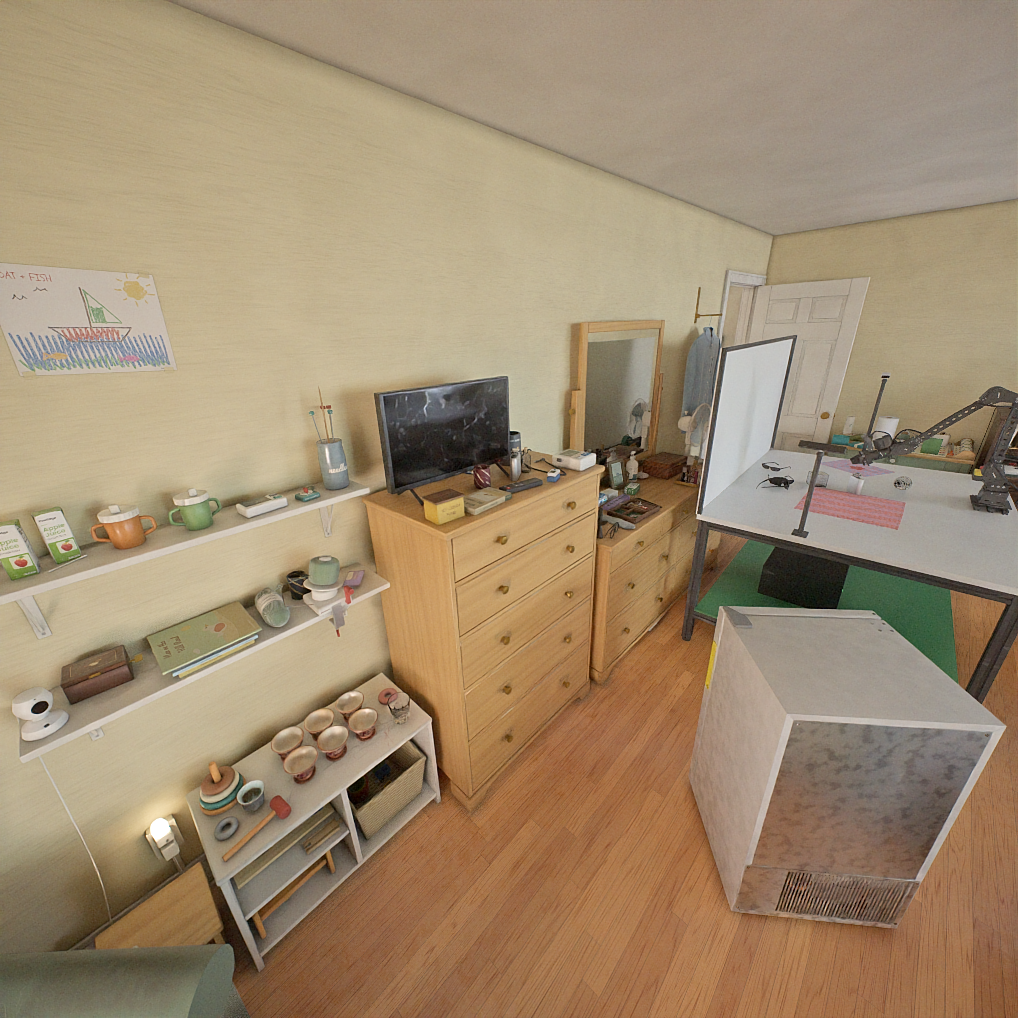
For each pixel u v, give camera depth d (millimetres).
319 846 1393
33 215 898
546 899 1449
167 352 1099
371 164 1341
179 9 975
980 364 3331
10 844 1117
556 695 2009
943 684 1145
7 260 888
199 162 1058
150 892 1390
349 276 1374
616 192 2218
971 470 3528
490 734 1689
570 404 2375
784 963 1290
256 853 1200
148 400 1097
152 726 1283
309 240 1269
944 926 1357
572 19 1059
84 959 887
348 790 1675
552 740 2000
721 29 1118
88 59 901
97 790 1224
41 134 881
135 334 1049
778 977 1263
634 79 1329
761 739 1200
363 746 1493
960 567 1737
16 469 965
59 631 1083
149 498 1146
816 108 1564
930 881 1464
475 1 989
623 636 2366
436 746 1771
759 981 1257
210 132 1060
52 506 1020
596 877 1502
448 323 1682
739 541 3725
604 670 2290
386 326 1503
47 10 851
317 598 1366
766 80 1365
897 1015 1190
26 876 1157
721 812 1468
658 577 2532
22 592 890
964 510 2229
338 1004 1243
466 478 1702
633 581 2282
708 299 3309
